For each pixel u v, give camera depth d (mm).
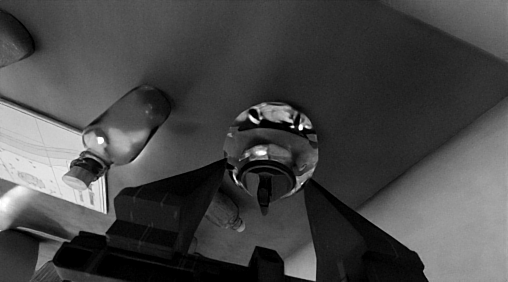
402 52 149
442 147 209
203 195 123
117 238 92
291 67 167
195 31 160
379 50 150
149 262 93
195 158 258
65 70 200
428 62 151
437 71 154
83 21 167
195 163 264
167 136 239
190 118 217
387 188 258
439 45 143
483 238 156
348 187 253
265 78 177
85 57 188
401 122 186
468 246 163
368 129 195
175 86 194
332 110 187
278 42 157
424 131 188
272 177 146
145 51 176
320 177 248
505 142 163
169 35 165
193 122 220
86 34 174
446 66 151
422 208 207
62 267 84
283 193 164
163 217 93
